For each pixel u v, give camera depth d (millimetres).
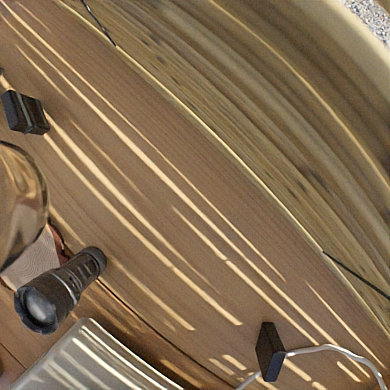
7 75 240
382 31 898
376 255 101
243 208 251
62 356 208
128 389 210
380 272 109
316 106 58
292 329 263
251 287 259
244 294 260
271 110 77
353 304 260
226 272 257
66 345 209
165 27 93
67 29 234
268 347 222
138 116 244
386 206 65
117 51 225
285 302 260
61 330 270
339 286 258
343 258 177
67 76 240
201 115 200
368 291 179
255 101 83
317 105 58
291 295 259
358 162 60
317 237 206
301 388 273
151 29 100
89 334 223
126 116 244
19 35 235
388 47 903
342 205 98
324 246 207
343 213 105
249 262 256
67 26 234
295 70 52
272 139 104
